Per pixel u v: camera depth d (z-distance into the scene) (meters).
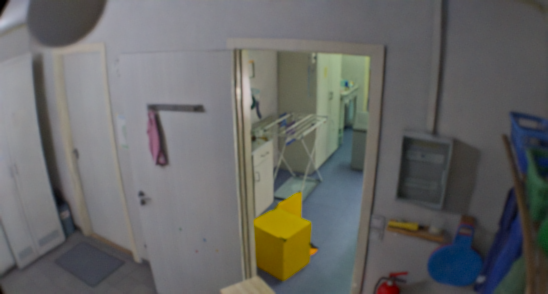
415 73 1.820
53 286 2.981
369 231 2.227
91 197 3.700
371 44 1.863
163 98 2.385
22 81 2.932
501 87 1.628
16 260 3.016
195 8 2.274
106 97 2.921
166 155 2.533
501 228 1.621
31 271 3.110
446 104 1.796
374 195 2.146
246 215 2.693
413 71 1.821
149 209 2.741
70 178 3.638
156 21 2.447
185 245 2.785
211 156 2.457
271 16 2.069
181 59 2.263
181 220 2.705
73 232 3.908
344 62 7.035
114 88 2.857
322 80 5.101
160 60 2.296
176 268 2.900
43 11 0.536
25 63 2.917
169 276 2.955
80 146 3.498
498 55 1.583
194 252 2.789
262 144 4.069
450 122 1.815
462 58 1.681
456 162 1.863
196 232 2.713
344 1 1.858
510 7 1.458
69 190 3.760
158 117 2.443
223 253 2.727
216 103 2.317
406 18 1.745
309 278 3.345
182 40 2.399
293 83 5.108
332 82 5.494
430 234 1.962
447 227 1.997
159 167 2.582
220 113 2.335
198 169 2.514
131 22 2.556
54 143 3.621
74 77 3.212
